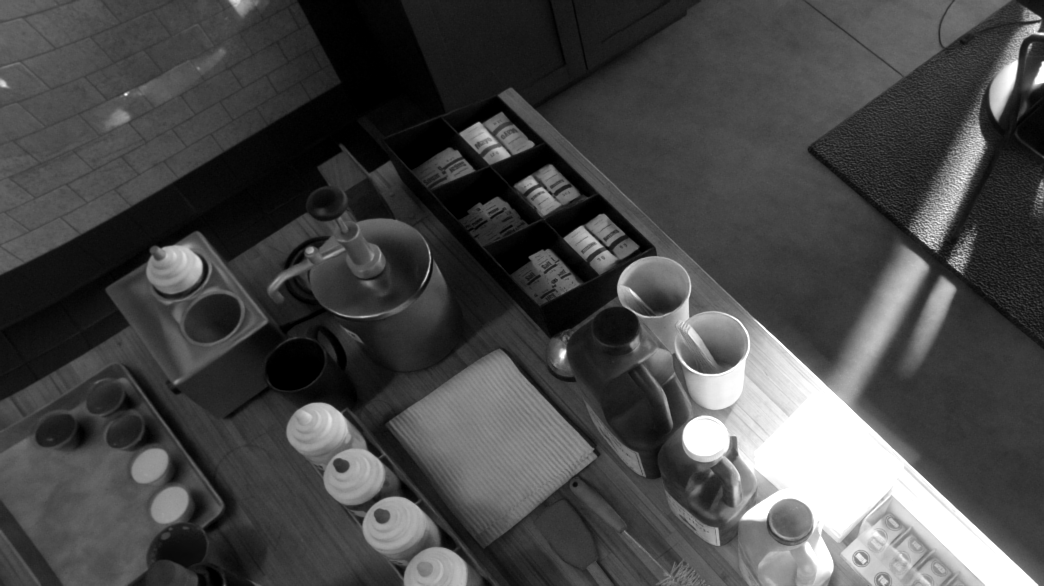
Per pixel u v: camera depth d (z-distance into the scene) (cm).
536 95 278.5
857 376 251.3
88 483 120.5
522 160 140.7
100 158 236.6
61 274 251.3
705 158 283.7
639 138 286.5
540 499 120.5
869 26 310.7
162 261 116.2
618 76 297.7
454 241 139.3
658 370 109.9
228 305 122.3
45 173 230.3
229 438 124.1
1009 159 285.1
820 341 256.0
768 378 130.4
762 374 130.7
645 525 120.2
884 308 261.3
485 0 240.8
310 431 107.1
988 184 280.5
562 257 137.8
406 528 103.2
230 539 117.8
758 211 275.3
